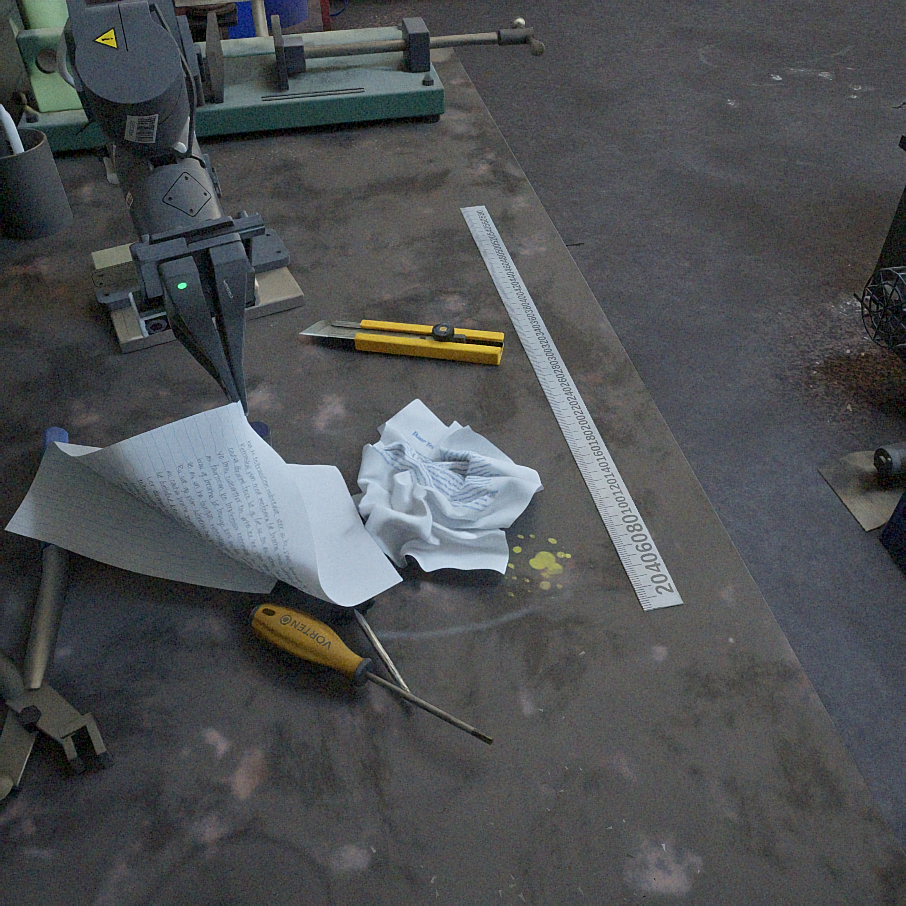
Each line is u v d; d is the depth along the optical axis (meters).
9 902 0.465
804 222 2.797
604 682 0.564
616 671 0.570
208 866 0.480
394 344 0.811
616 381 0.789
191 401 0.773
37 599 0.593
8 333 0.851
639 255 2.650
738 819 0.498
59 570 0.611
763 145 3.220
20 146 0.960
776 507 1.888
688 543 0.649
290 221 1.007
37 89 1.102
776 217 2.820
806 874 0.474
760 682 0.563
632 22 4.257
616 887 0.471
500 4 4.474
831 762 0.522
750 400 2.150
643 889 0.470
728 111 3.451
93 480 0.658
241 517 0.578
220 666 0.575
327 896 0.469
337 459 0.718
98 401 0.774
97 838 0.491
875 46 4.020
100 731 0.528
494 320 0.860
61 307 0.883
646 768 0.521
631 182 3.001
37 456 0.723
